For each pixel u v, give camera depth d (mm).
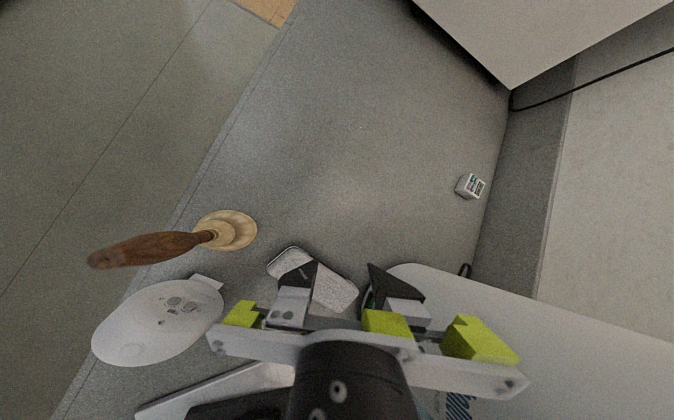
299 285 106
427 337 89
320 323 86
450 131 370
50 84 771
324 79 267
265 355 82
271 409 211
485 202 408
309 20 261
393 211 309
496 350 70
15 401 715
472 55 366
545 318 134
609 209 262
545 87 402
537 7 281
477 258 379
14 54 736
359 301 280
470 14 307
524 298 168
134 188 864
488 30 322
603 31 289
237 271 218
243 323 90
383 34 311
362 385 53
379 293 116
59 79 781
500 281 328
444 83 366
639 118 273
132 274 853
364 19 297
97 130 821
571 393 93
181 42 948
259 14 1099
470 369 67
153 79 901
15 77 735
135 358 114
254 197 227
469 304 165
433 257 342
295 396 57
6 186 720
